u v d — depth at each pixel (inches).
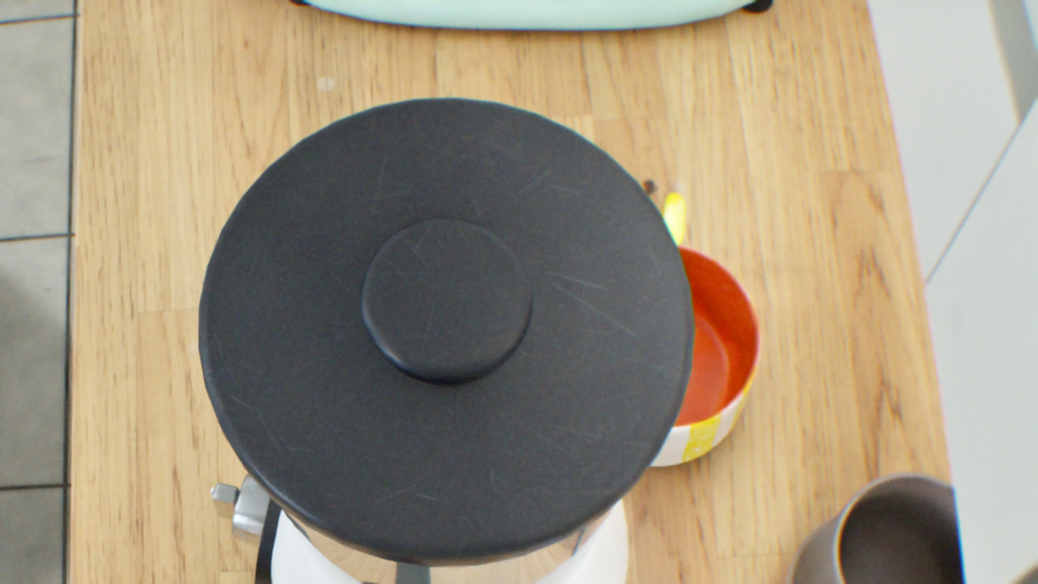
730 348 33.33
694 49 35.68
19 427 74.15
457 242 19.05
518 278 18.84
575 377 18.96
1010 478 11.00
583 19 35.29
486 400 19.01
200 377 35.13
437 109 20.15
